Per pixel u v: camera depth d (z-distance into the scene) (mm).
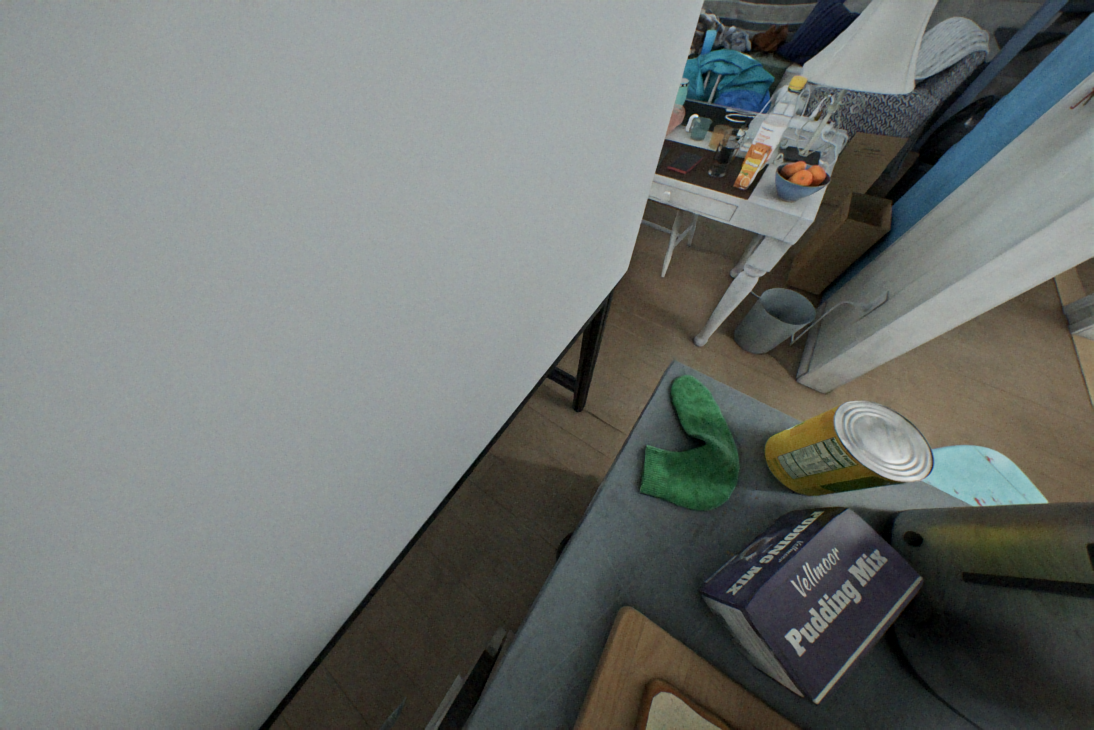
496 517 1125
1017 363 1465
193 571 158
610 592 277
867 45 765
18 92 67
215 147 94
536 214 260
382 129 130
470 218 198
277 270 124
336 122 116
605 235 432
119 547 125
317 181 120
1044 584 186
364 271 155
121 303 94
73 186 78
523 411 1357
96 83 74
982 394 1377
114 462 111
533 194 243
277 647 255
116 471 112
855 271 1501
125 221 87
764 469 335
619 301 1721
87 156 77
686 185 991
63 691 134
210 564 164
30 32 65
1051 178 759
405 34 121
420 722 846
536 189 243
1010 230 786
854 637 201
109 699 154
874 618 207
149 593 145
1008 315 1631
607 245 462
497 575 1028
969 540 231
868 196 1520
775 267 1863
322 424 181
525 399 518
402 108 133
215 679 212
